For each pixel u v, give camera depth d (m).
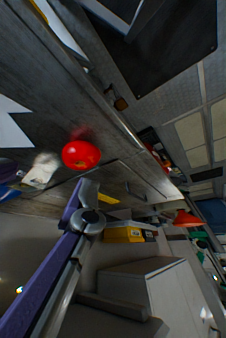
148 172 0.285
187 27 0.544
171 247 1.307
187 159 1.413
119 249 0.673
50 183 0.323
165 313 0.377
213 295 0.957
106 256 0.576
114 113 0.144
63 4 0.487
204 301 0.689
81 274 0.444
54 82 0.124
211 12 0.510
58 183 0.324
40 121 0.162
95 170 0.261
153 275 0.448
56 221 0.476
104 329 0.255
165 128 1.024
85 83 0.117
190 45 0.594
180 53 0.618
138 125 0.992
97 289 0.450
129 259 0.693
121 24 0.462
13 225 0.365
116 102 0.274
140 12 0.296
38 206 0.438
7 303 0.281
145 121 0.961
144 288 0.376
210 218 2.419
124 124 0.159
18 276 0.317
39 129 0.173
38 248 0.383
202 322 0.536
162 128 1.024
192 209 1.832
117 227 0.594
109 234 0.594
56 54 0.099
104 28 0.542
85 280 0.443
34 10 0.087
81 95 0.135
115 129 0.176
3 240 0.331
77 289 0.408
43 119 0.160
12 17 0.088
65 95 0.135
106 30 0.547
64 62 0.103
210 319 0.621
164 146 1.215
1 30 0.093
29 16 0.082
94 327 0.262
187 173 1.699
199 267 1.096
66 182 0.308
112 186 0.335
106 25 0.534
